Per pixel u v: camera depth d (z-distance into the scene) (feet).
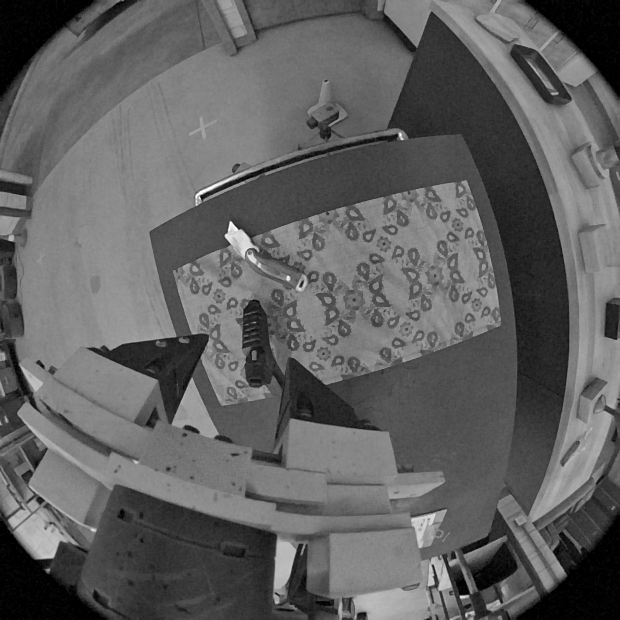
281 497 0.178
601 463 2.943
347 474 0.219
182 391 0.347
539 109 0.875
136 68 3.771
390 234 1.152
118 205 4.366
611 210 0.882
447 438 1.273
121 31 3.417
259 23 3.184
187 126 3.999
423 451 1.298
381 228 1.152
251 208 1.197
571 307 1.156
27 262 5.016
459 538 1.421
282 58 3.599
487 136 1.463
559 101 0.748
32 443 5.450
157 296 4.537
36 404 6.079
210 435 4.876
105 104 4.004
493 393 1.210
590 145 0.680
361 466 0.231
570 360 1.207
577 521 3.263
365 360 1.245
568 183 0.948
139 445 0.169
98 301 4.738
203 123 3.967
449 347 1.201
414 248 1.150
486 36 0.789
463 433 1.260
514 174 1.373
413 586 1.115
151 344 0.328
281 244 1.205
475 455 1.276
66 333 5.053
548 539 2.115
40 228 4.753
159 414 0.258
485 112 1.308
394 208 1.133
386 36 3.248
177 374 0.311
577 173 0.913
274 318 1.257
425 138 1.059
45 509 3.559
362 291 1.201
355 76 3.566
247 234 1.217
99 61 3.708
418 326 1.198
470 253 1.122
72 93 3.971
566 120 0.832
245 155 4.016
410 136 2.852
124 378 0.224
